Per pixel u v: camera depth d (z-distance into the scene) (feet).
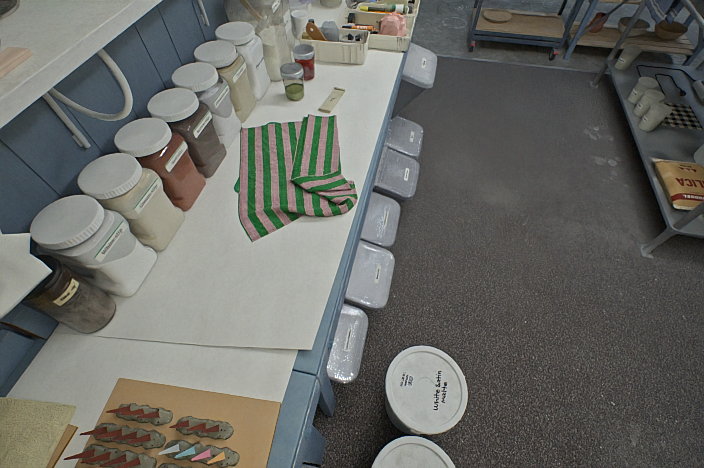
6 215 2.046
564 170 7.675
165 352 2.219
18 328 2.096
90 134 2.481
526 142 8.223
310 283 2.477
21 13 1.363
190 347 2.236
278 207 2.800
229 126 3.258
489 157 7.938
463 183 7.476
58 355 2.214
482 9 10.743
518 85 9.593
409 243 6.591
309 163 3.172
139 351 2.224
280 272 2.540
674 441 4.691
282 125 3.514
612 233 6.681
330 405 4.374
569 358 5.334
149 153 2.419
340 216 2.845
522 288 6.026
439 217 6.946
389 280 5.223
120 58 2.611
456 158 7.929
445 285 6.073
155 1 1.527
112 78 2.574
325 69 4.139
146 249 2.492
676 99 7.933
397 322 5.692
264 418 1.978
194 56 3.092
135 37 2.709
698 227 5.846
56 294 1.917
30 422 1.937
